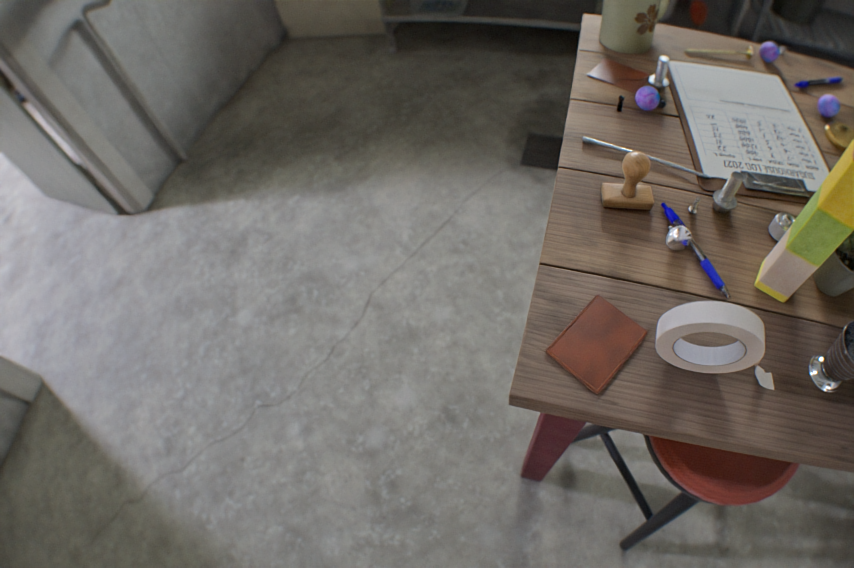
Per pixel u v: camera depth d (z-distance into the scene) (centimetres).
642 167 43.7
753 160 50.7
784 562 85.2
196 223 169.2
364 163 170.3
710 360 37.8
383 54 212.0
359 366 128.6
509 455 110.7
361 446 117.0
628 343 41.7
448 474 110.5
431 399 120.9
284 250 154.2
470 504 106.1
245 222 164.5
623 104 59.3
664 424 37.7
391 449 115.6
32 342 153.7
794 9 141.4
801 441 34.3
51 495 119.1
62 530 112.7
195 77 188.0
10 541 111.8
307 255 151.4
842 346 31.8
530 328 44.3
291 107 199.3
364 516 107.8
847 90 57.2
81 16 123.5
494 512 104.3
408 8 195.0
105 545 109.5
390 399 122.5
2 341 157.5
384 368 127.2
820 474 93.2
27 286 171.8
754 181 48.4
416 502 108.0
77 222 187.2
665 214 48.4
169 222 172.8
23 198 212.9
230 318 143.3
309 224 158.5
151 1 149.9
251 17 210.1
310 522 108.4
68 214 192.5
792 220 43.0
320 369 129.7
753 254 44.6
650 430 38.7
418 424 118.0
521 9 181.5
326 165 173.2
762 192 48.3
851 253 35.5
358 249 149.4
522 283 134.5
